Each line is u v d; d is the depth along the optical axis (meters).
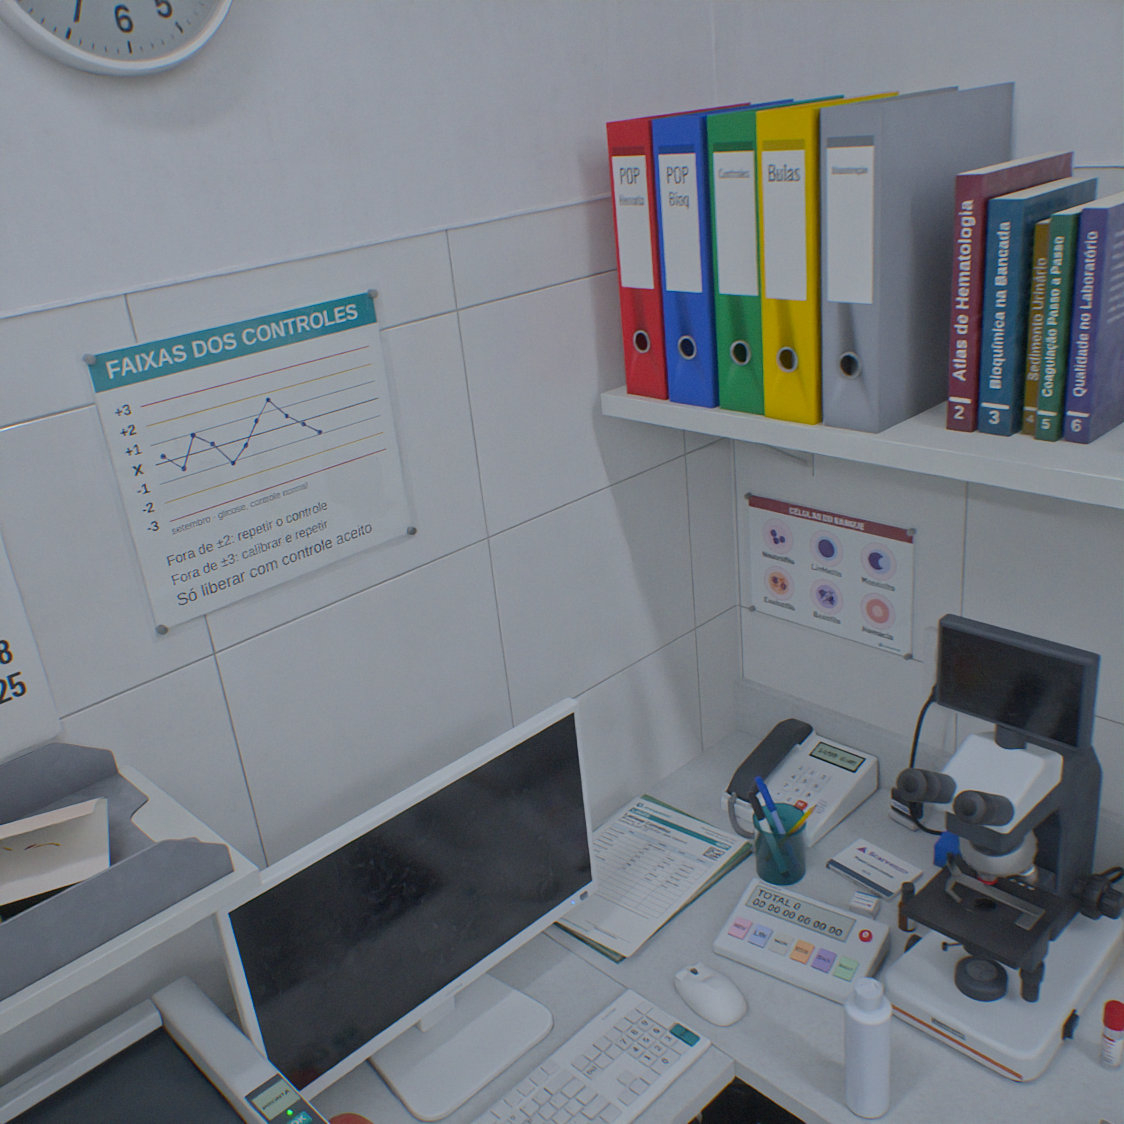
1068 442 1.179
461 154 1.340
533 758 1.371
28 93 1.007
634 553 1.718
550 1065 1.344
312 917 1.189
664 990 1.459
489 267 1.405
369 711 1.432
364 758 1.443
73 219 1.057
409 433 1.377
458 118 1.326
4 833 0.965
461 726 1.549
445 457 1.424
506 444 1.490
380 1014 1.290
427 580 1.449
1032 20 1.277
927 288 1.270
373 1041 1.293
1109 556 1.425
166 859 0.974
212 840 1.072
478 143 1.353
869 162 1.160
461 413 1.426
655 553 1.752
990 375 1.203
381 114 1.255
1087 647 1.489
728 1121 1.894
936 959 1.395
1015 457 1.153
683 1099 1.302
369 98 1.240
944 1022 1.314
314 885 1.181
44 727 1.142
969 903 1.311
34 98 1.012
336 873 1.198
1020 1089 1.270
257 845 1.359
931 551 1.614
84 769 1.171
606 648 1.723
